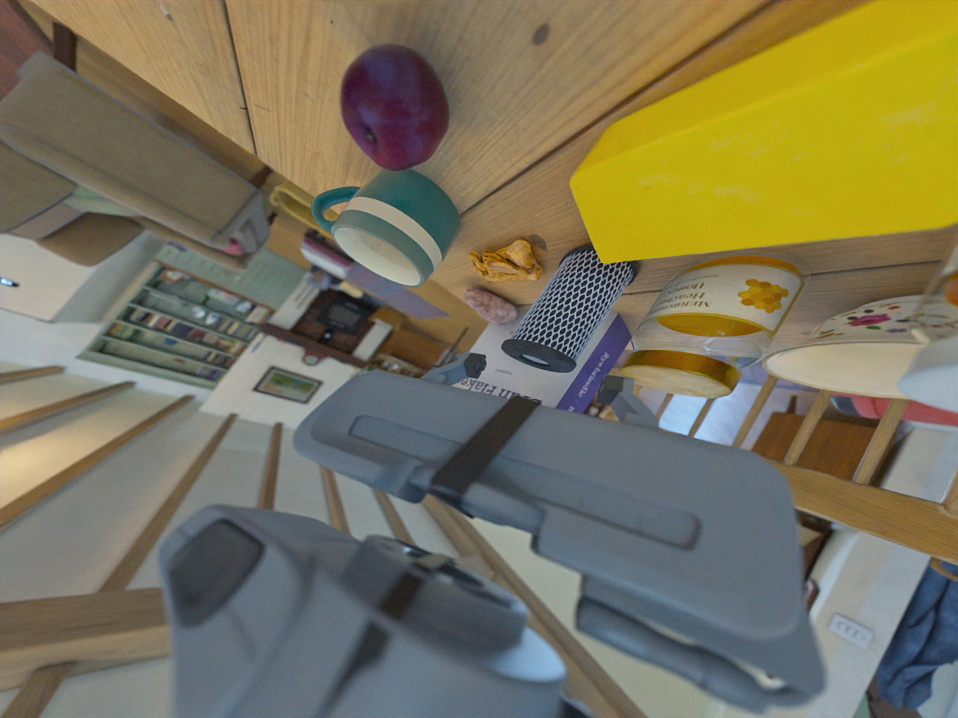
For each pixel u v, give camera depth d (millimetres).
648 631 75
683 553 78
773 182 96
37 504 1297
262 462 2569
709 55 94
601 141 121
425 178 196
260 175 1364
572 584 3181
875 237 128
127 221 1560
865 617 1018
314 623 59
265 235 1880
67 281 2212
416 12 113
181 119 1267
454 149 170
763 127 84
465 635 63
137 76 1097
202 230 1275
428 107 127
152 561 1299
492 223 225
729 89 89
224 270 2864
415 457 115
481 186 191
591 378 298
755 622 66
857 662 984
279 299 3185
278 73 166
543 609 1826
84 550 1231
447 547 2385
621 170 113
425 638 55
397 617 57
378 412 134
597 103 120
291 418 3631
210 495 1878
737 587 71
